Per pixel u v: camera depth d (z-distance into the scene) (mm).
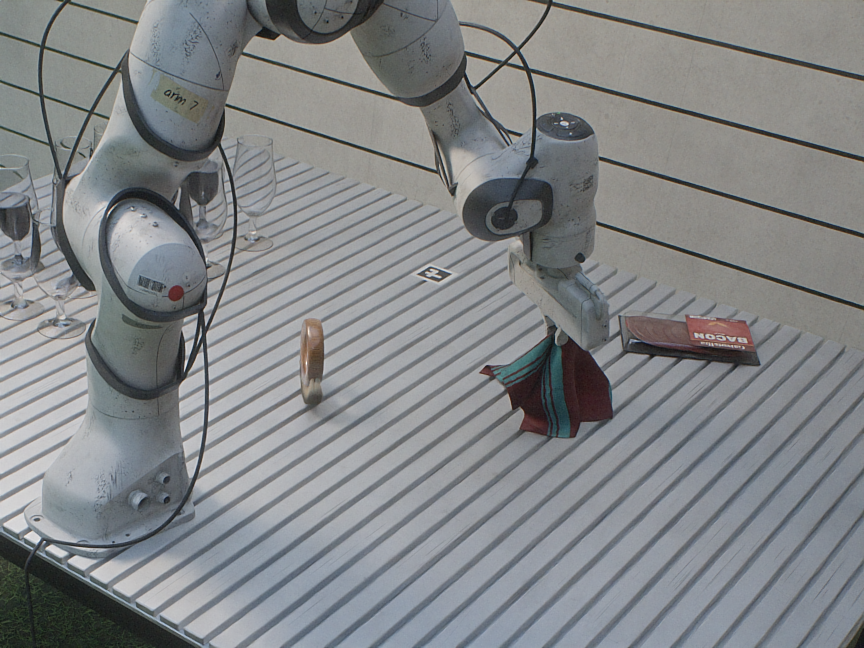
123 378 1468
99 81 2920
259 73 2638
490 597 1510
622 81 2187
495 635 1457
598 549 1595
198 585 1513
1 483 1636
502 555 1575
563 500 1674
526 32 2246
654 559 1585
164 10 1259
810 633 1509
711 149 2153
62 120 3056
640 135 2215
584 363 1836
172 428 1547
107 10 2799
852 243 2091
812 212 2105
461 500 1662
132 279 1323
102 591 1505
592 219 1592
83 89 2963
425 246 2270
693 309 2129
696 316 2063
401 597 1501
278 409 1812
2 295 2035
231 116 2739
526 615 1488
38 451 1697
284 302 2069
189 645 1467
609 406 1852
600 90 2218
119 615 1528
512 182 1521
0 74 3106
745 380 1950
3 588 2910
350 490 1666
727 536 1631
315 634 1442
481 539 1598
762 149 2103
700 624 1511
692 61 2099
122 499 1530
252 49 2618
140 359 1449
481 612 1488
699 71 2101
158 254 1316
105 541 1538
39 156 3169
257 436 1755
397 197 2430
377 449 1745
